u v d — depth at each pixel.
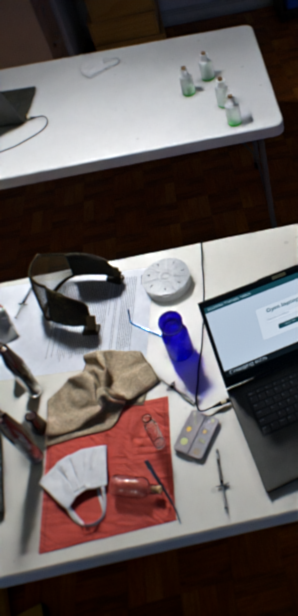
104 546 1.129
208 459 1.226
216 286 1.549
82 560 1.117
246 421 1.260
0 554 1.138
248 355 1.296
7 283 1.634
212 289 1.543
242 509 1.150
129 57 2.460
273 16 4.173
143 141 2.035
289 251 1.608
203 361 1.393
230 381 1.309
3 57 3.110
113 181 3.068
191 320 1.480
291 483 1.175
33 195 3.056
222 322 1.237
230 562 1.755
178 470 1.217
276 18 4.147
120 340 1.460
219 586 1.714
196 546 1.796
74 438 1.290
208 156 3.132
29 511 1.190
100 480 1.205
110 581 1.753
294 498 1.154
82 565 1.130
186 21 4.240
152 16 3.648
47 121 2.174
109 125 2.124
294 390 1.297
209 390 1.338
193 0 4.161
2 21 2.986
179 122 2.092
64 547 1.134
